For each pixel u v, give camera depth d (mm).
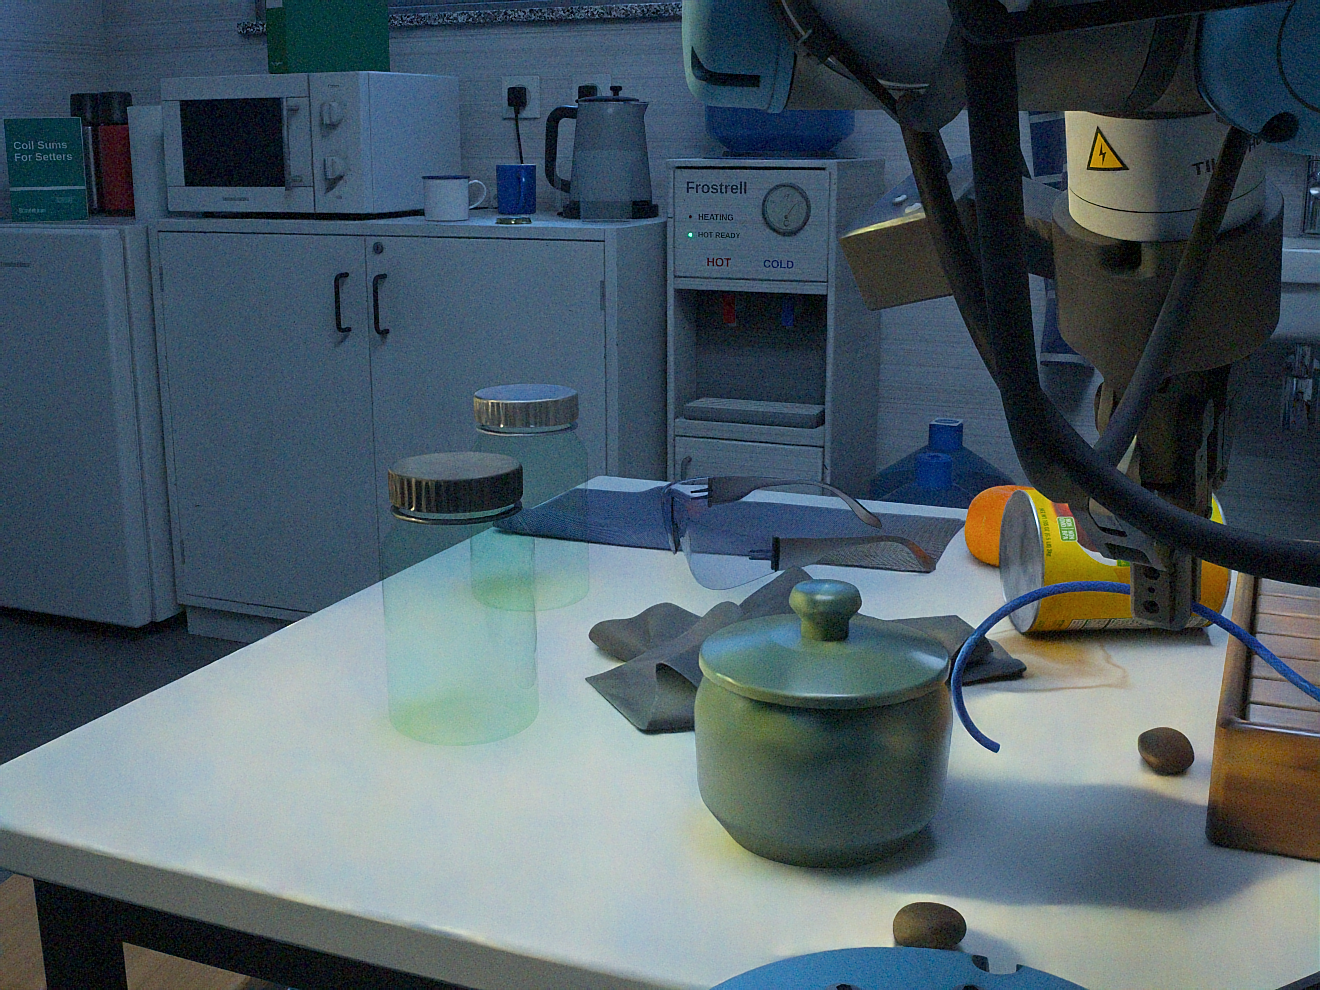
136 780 616
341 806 593
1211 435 539
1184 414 512
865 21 311
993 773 622
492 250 2598
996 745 640
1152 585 563
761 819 533
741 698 533
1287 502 2657
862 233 533
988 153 199
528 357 2616
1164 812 584
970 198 522
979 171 203
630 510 1053
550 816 584
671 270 2645
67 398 2927
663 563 931
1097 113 461
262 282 2801
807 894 523
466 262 2623
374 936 512
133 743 654
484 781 616
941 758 543
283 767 629
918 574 906
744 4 340
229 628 3042
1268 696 579
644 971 475
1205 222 382
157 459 3000
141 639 3053
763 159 2558
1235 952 482
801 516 1036
